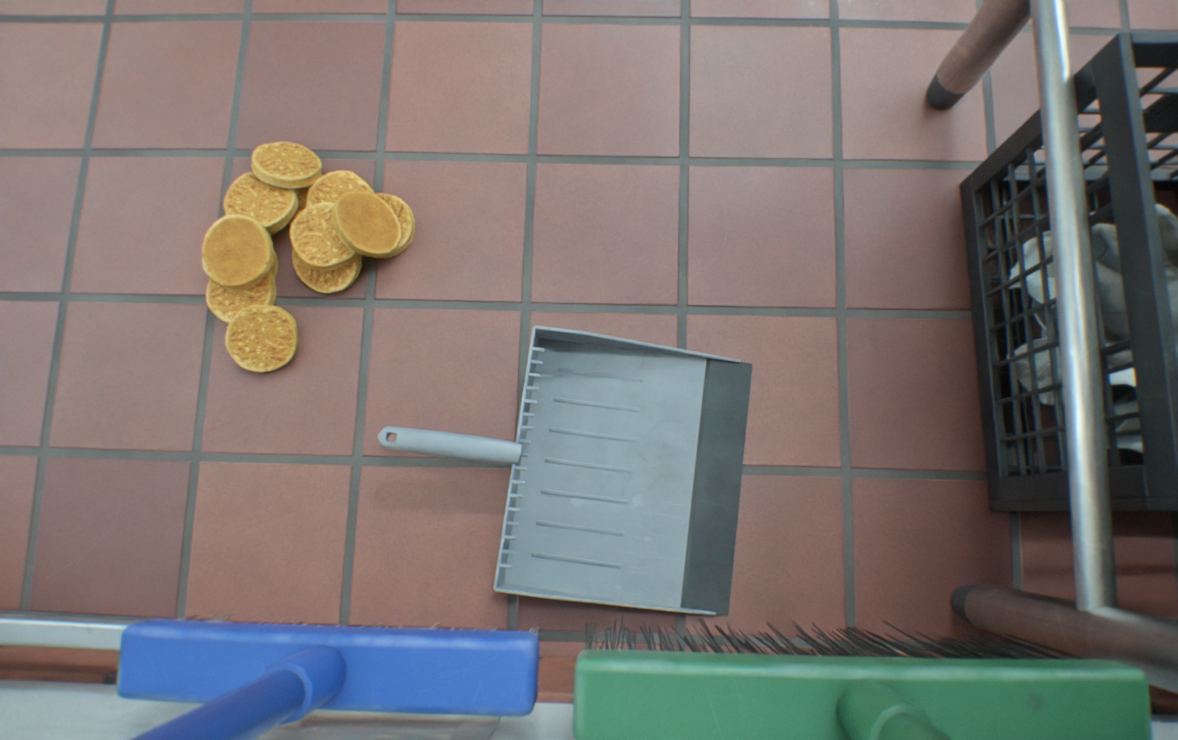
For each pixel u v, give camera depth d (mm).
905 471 791
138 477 800
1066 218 594
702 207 841
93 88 876
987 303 788
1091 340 575
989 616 674
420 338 821
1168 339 526
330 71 874
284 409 810
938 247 830
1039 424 696
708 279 827
